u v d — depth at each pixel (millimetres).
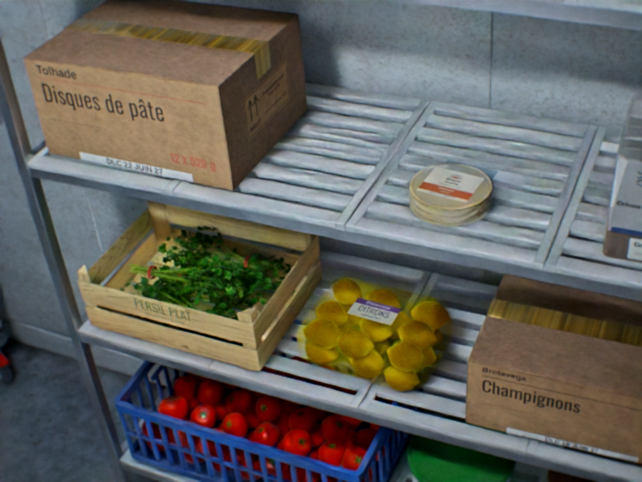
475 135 1835
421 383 1750
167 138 1604
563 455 1637
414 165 1637
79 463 2535
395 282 2049
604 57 1631
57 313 2776
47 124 1713
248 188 1620
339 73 1880
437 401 1765
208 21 1694
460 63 1756
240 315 1779
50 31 2128
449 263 2051
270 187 1614
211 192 1615
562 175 1583
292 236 2021
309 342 1820
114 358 2776
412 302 1992
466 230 1482
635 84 1636
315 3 1807
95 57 1612
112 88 1590
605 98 1676
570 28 1626
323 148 1701
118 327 1958
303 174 1638
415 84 1823
